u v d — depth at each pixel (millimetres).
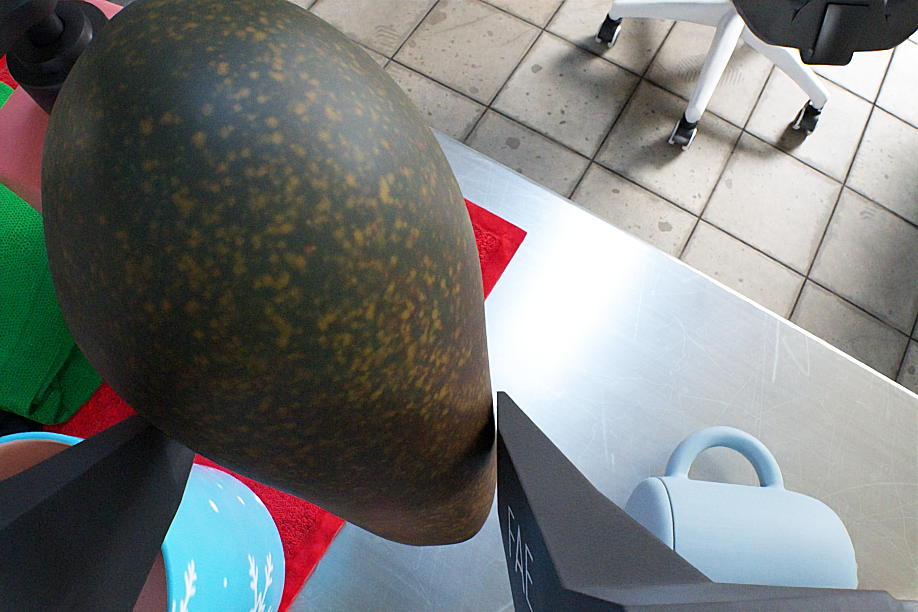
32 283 306
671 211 1345
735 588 59
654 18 1503
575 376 322
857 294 1293
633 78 1447
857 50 991
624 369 323
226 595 211
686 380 322
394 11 1498
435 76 1441
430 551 295
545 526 80
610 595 58
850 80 1462
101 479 95
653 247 344
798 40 982
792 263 1313
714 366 324
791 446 311
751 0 954
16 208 311
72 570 88
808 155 1394
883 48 993
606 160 1380
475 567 293
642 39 1482
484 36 1477
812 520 242
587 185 1360
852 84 1458
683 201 1352
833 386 321
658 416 316
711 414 316
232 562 222
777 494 256
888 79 1466
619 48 1473
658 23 1499
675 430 314
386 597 289
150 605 274
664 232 1330
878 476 307
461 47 1467
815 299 1289
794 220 1343
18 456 199
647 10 1365
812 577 227
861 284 1300
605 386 320
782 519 241
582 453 310
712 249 1320
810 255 1319
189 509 205
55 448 202
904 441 312
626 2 1372
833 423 315
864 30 969
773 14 961
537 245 343
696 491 252
